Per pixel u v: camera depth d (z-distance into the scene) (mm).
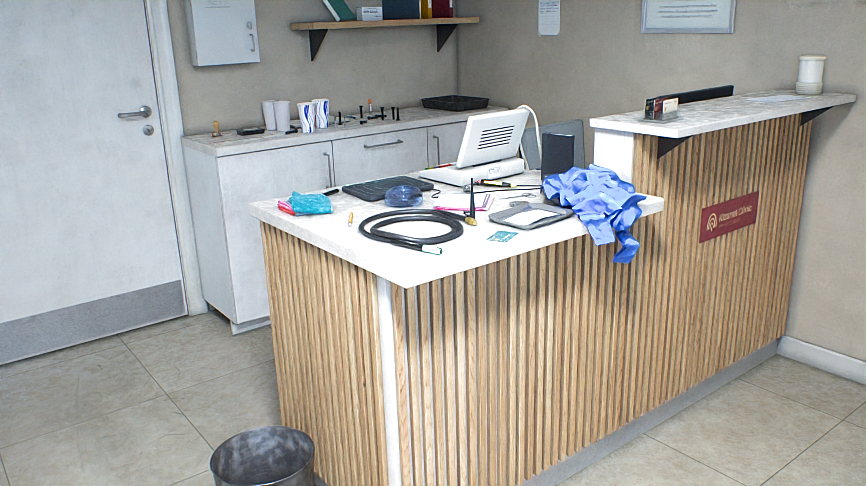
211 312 3612
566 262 1965
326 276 1801
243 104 3511
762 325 2793
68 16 2950
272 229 2006
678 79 3114
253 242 3214
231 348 3208
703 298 2478
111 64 3095
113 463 2386
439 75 4209
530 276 1880
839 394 2669
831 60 2593
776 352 3000
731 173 2392
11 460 2413
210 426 2593
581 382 2127
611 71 3389
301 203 1918
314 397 2038
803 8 2632
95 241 3219
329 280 1809
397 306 1623
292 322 2032
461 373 1801
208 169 3130
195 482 2277
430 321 1713
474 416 1867
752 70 2840
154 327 3453
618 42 3322
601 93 3464
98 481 2292
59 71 2976
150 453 2437
